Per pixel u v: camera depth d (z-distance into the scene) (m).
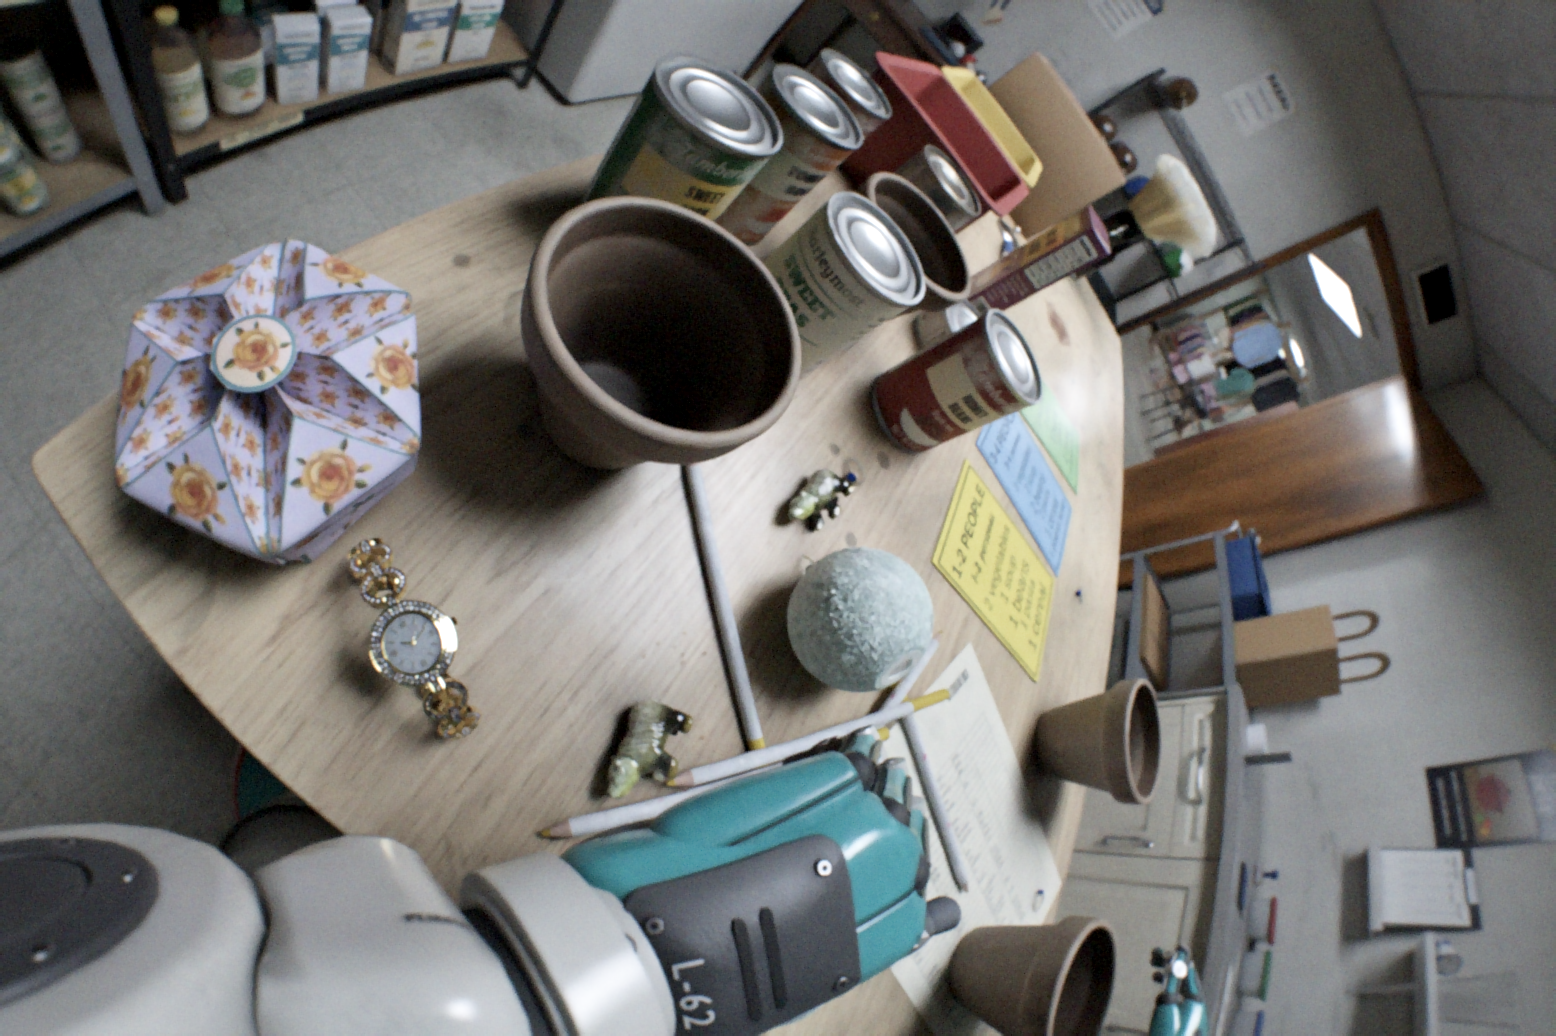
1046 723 0.439
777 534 0.313
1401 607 1.279
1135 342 6.493
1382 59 0.994
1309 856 1.029
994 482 0.508
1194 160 1.701
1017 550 0.499
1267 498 2.024
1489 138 0.731
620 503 0.254
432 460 0.199
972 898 0.335
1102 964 0.278
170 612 0.114
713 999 0.060
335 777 0.141
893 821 0.093
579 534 0.236
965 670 0.396
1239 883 0.878
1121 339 5.726
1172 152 1.754
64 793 0.318
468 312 0.223
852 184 0.505
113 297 0.490
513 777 0.186
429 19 0.773
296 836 0.278
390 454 0.144
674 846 0.075
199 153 0.549
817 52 2.099
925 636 0.258
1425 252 1.324
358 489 0.137
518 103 1.206
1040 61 0.660
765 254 0.378
